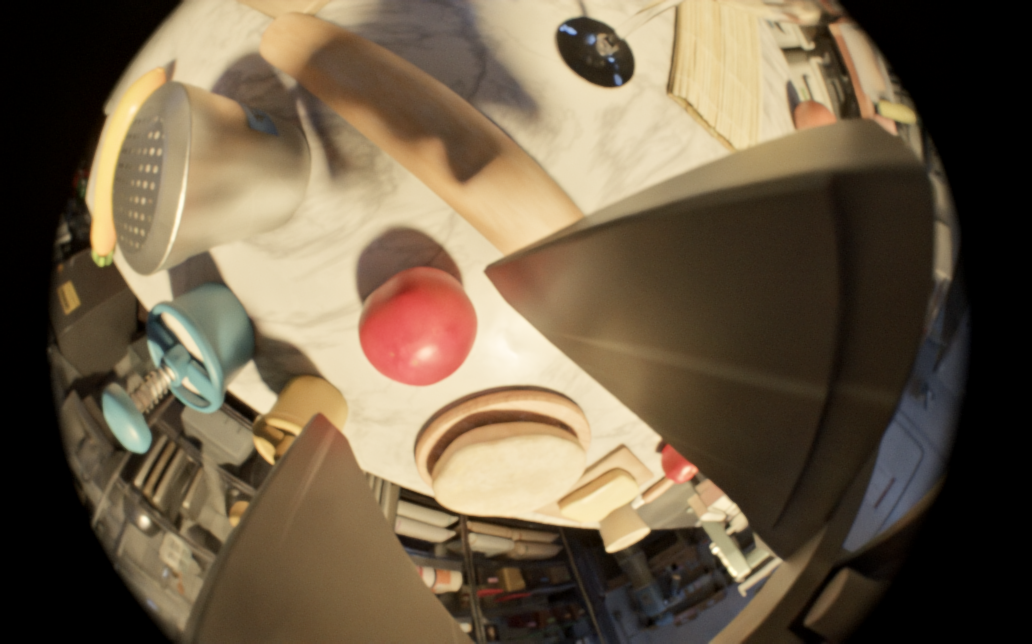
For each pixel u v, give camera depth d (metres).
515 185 0.098
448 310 0.114
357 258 0.136
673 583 1.638
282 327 0.140
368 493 0.053
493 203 0.101
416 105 0.076
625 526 0.327
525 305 0.060
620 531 0.324
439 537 1.345
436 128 0.082
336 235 0.127
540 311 0.055
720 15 0.071
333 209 0.120
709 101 0.116
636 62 0.107
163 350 0.071
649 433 0.279
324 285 0.137
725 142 0.136
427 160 0.090
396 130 0.081
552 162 0.134
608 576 2.504
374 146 0.111
